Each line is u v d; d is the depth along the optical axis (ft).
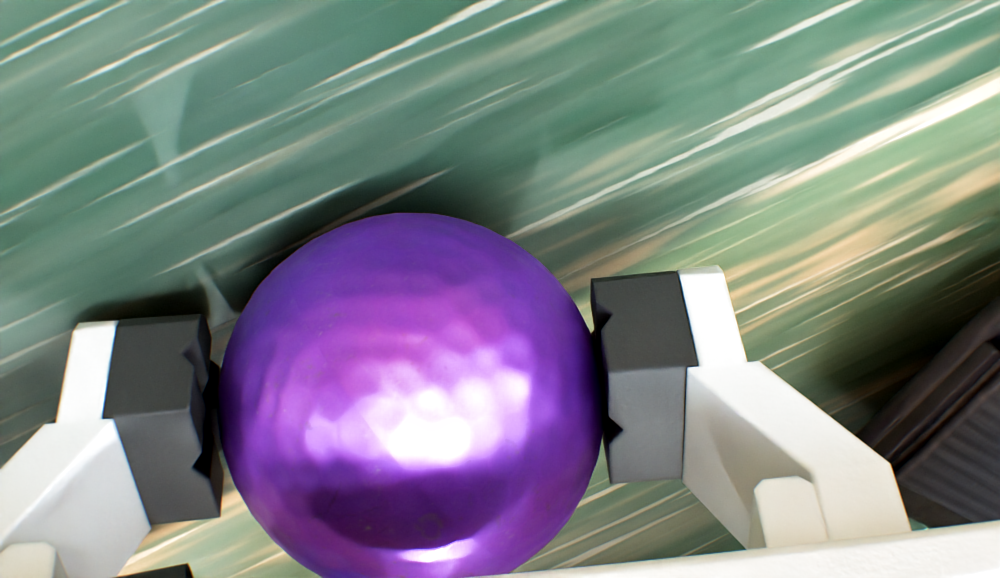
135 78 0.511
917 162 0.674
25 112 0.504
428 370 0.492
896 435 0.714
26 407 0.587
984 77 0.654
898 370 0.770
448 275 0.510
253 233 0.572
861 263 0.705
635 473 0.554
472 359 0.497
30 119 0.507
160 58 0.510
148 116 0.523
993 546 0.419
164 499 0.544
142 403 0.518
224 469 0.648
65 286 0.557
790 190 0.658
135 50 0.504
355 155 0.566
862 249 0.699
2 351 0.566
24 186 0.523
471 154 0.584
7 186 0.520
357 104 0.551
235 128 0.539
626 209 0.631
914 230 0.704
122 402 0.518
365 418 0.490
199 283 0.579
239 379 0.518
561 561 0.774
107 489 0.519
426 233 0.526
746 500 0.520
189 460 0.531
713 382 0.511
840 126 0.643
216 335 0.598
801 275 0.696
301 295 0.513
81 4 0.486
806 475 0.478
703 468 0.538
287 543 0.527
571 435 0.519
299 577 0.711
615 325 0.535
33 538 0.485
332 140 0.558
